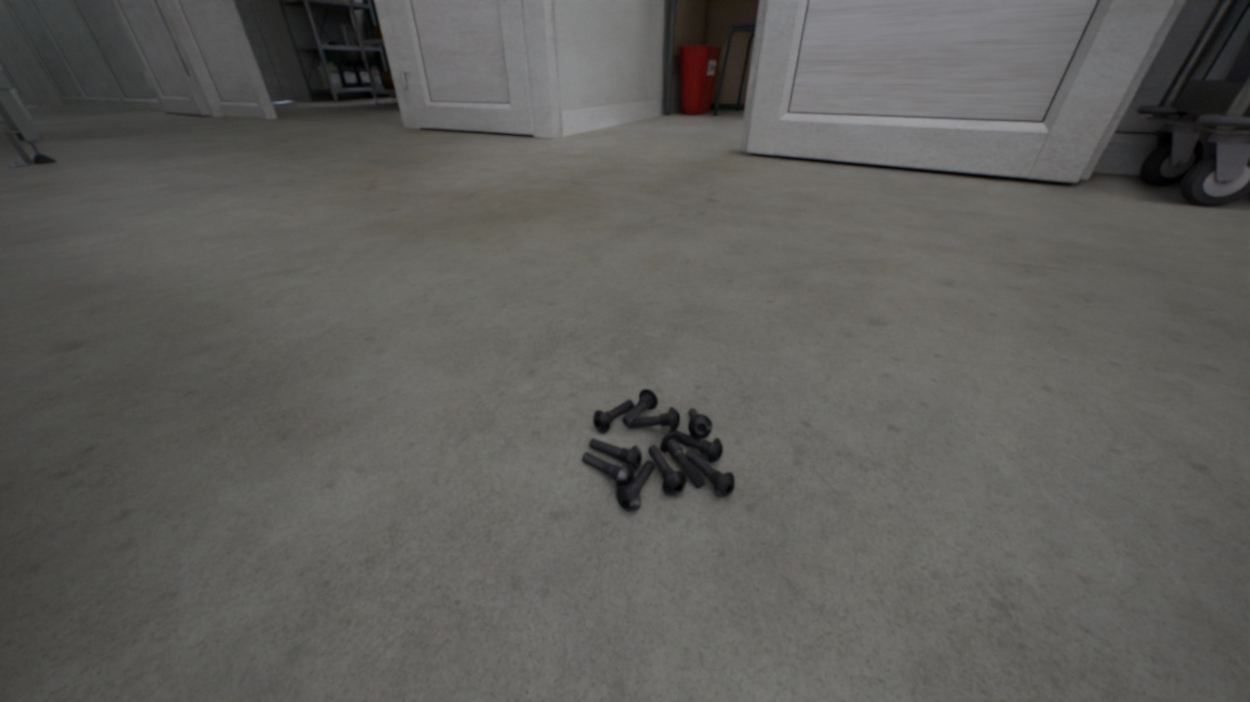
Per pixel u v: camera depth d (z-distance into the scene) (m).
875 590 0.233
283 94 4.867
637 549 0.255
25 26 4.494
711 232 0.755
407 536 0.264
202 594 0.236
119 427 0.350
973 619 0.220
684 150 1.545
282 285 0.586
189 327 0.490
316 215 0.880
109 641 0.217
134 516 0.279
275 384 0.397
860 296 0.535
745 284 0.570
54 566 0.251
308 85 5.027
